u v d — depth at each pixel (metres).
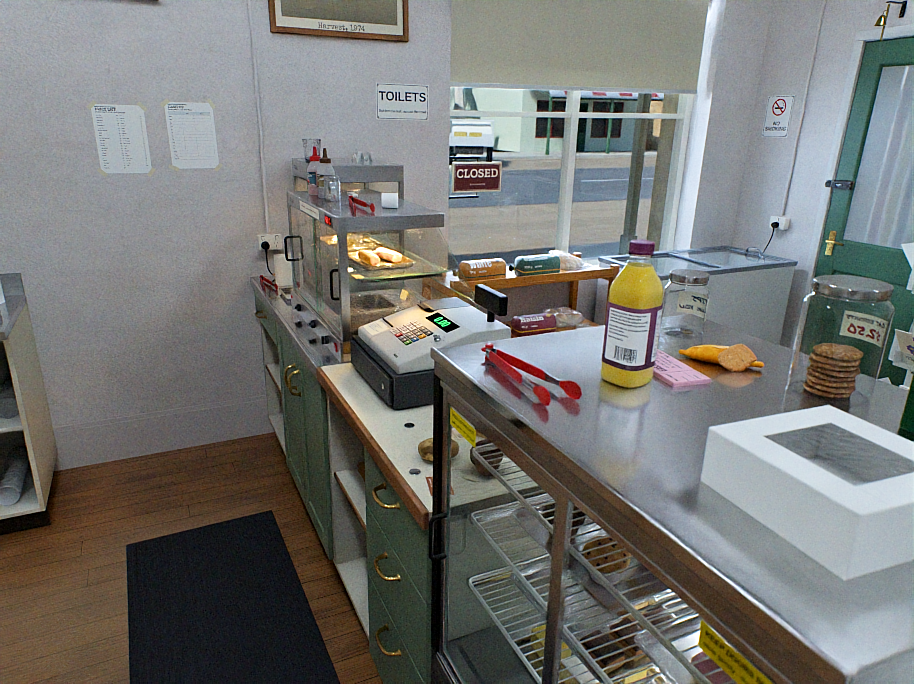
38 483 2.803
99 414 3.360
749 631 0.648
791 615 0.617
